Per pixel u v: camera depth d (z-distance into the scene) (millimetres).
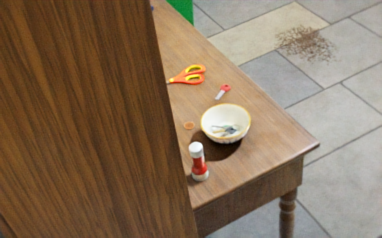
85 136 590
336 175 1995
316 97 2347
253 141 1088
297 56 2598
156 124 635
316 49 2615
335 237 1792
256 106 1170
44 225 647
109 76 554
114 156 633
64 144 581
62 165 600
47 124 552
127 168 658
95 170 632
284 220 1272
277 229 1850
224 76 1269
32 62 498
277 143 1074
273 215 1898
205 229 1090
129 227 737
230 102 1193
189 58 1347
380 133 2127
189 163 1067
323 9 2887
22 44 481
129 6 513
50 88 526
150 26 540
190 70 1307
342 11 2845
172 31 1457
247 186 1068
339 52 2574
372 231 1789
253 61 2618
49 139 566
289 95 2386
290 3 2986
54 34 491
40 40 487
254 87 1221
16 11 458
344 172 2000
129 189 686
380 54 2516
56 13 479
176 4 2503
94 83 550
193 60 1338
